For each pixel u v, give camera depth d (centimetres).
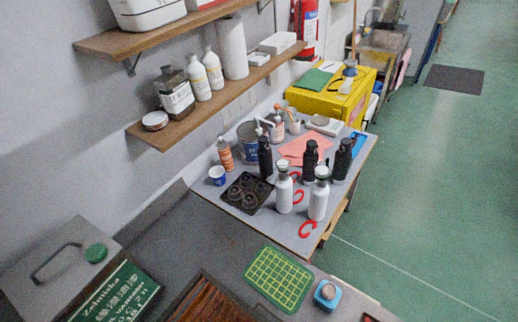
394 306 146.0
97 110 76.8
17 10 54.8
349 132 143.7
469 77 320.5
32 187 69.9
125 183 95.0
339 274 162.4
